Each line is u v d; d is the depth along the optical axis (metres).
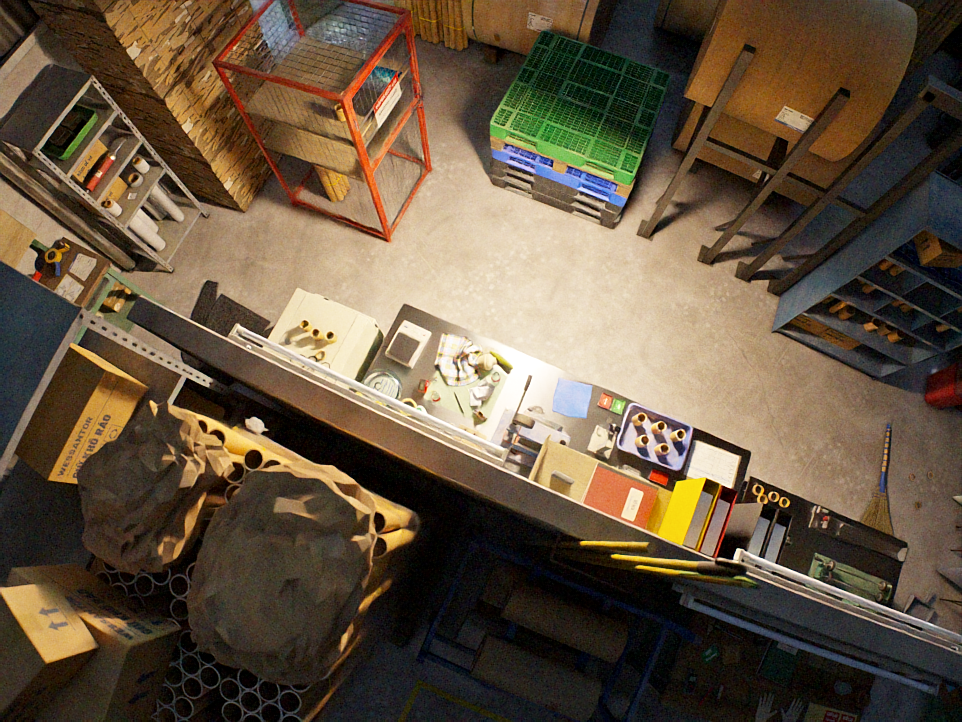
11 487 1.631
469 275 4.091
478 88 4.642
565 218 4.233
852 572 2.656
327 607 1.081
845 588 2.632
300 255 4.158
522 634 2.774
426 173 4.308
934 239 2.474
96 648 1.000
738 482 2.839
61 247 3.329
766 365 3.861
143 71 2.712
